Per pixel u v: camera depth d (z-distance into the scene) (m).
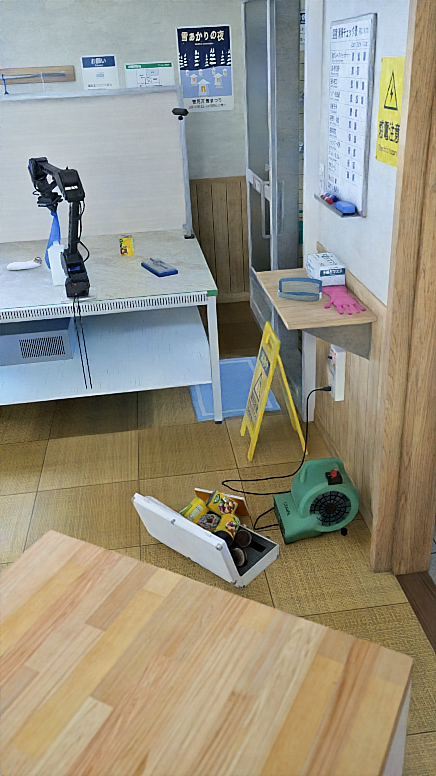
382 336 2.183
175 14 4.099
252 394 3.080
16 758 0.791
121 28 4.097
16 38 4.053
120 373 3.387
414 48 1.576
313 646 0.913
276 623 0.952
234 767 0.766
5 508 2.781
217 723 0.816
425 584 2.267
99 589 1.032
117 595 1.019
